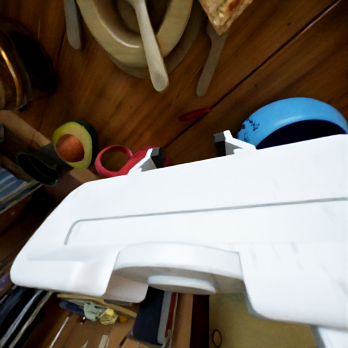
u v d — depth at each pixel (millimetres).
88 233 81
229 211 63
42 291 1546
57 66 200
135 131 235
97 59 184
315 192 55
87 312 1005
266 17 133
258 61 152
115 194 95
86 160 243
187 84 179
